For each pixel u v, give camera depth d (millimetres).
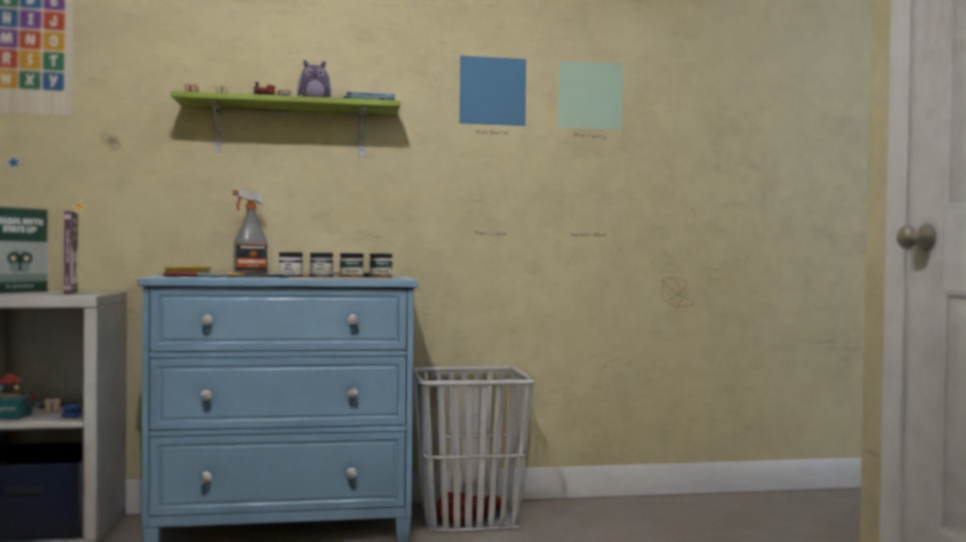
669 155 3131
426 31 2972
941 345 1949
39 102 2765
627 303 3116
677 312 3150
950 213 1923
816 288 3241
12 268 2558
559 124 3058
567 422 3088
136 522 2739
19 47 2752
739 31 3166
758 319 3204
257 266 2762
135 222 2824
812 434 3252
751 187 3188
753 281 3197
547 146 3053
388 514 2561
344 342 2528
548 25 3044
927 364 1993
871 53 2213
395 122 2961
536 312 3060
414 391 2888
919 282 2023
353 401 2537
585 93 3072
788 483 3224
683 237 3147
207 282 2445
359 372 2538
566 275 3076
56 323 2768
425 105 2977
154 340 2437
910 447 2049
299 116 2906
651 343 3135
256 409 2490
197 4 2842
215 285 2449
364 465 2546
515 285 3045
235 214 2878
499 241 3032
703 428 3177
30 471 2447
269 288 2488
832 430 3265
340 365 2530
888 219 2114
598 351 3102
